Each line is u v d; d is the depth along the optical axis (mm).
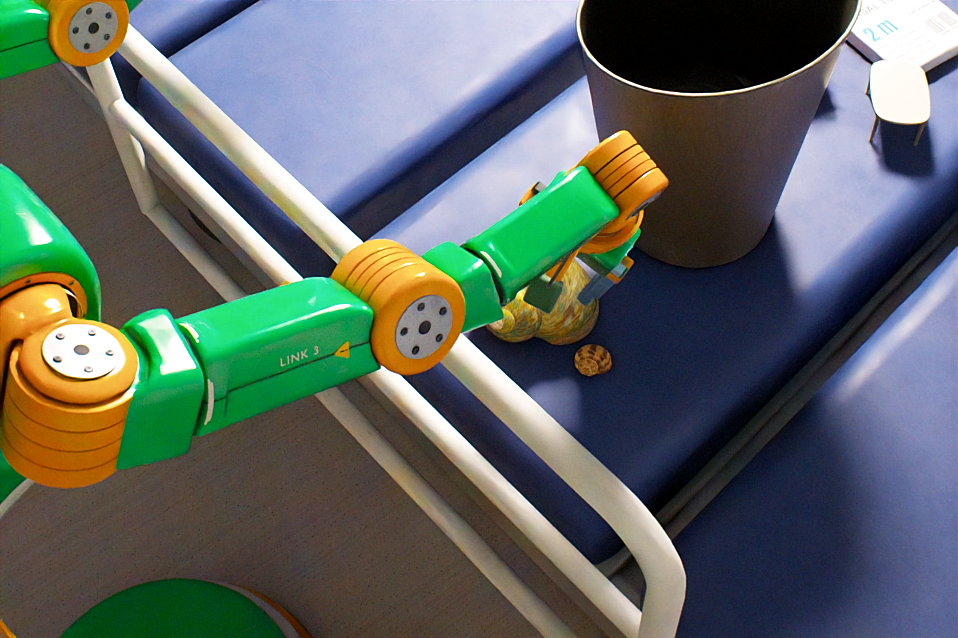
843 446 1126
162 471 1874
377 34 1521
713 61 1292
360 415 1332
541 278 943
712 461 1260
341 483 1844
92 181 2265
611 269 999
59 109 2391
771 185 1182
